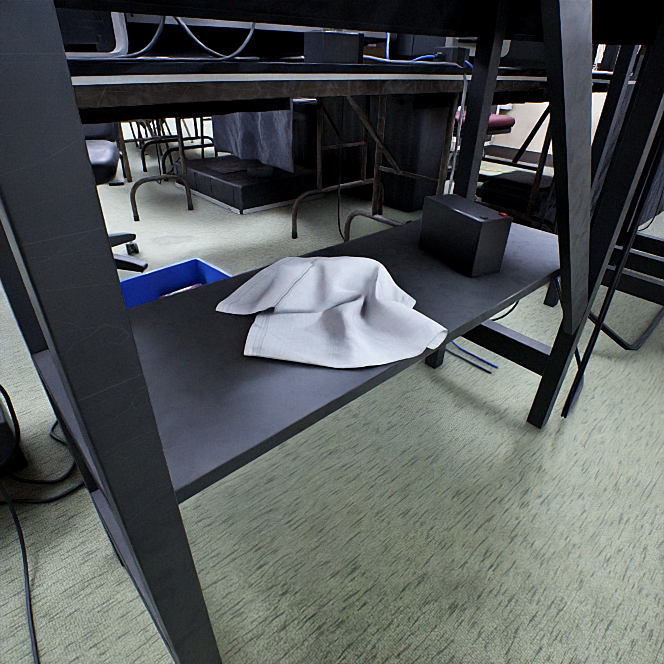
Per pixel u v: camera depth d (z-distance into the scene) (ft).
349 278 1.854
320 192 6.891
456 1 2.673
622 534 2.670
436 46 3.579
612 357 4.323
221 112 4.650
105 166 4.397
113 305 0.729
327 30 2.491
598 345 4.504
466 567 2.484
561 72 1.418
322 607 2.284
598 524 2.729
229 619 2.221
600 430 3.447
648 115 2.260
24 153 0.562
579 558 2.535
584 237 2.245
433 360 4.065
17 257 0.660
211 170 8.723
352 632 2.184
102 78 1.759
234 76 2.120
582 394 3.824
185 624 1.258
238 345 1.733
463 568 2.479
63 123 0.577
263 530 2.658
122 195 8.880
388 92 3.088
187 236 6.923
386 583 2.400
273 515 2.748
